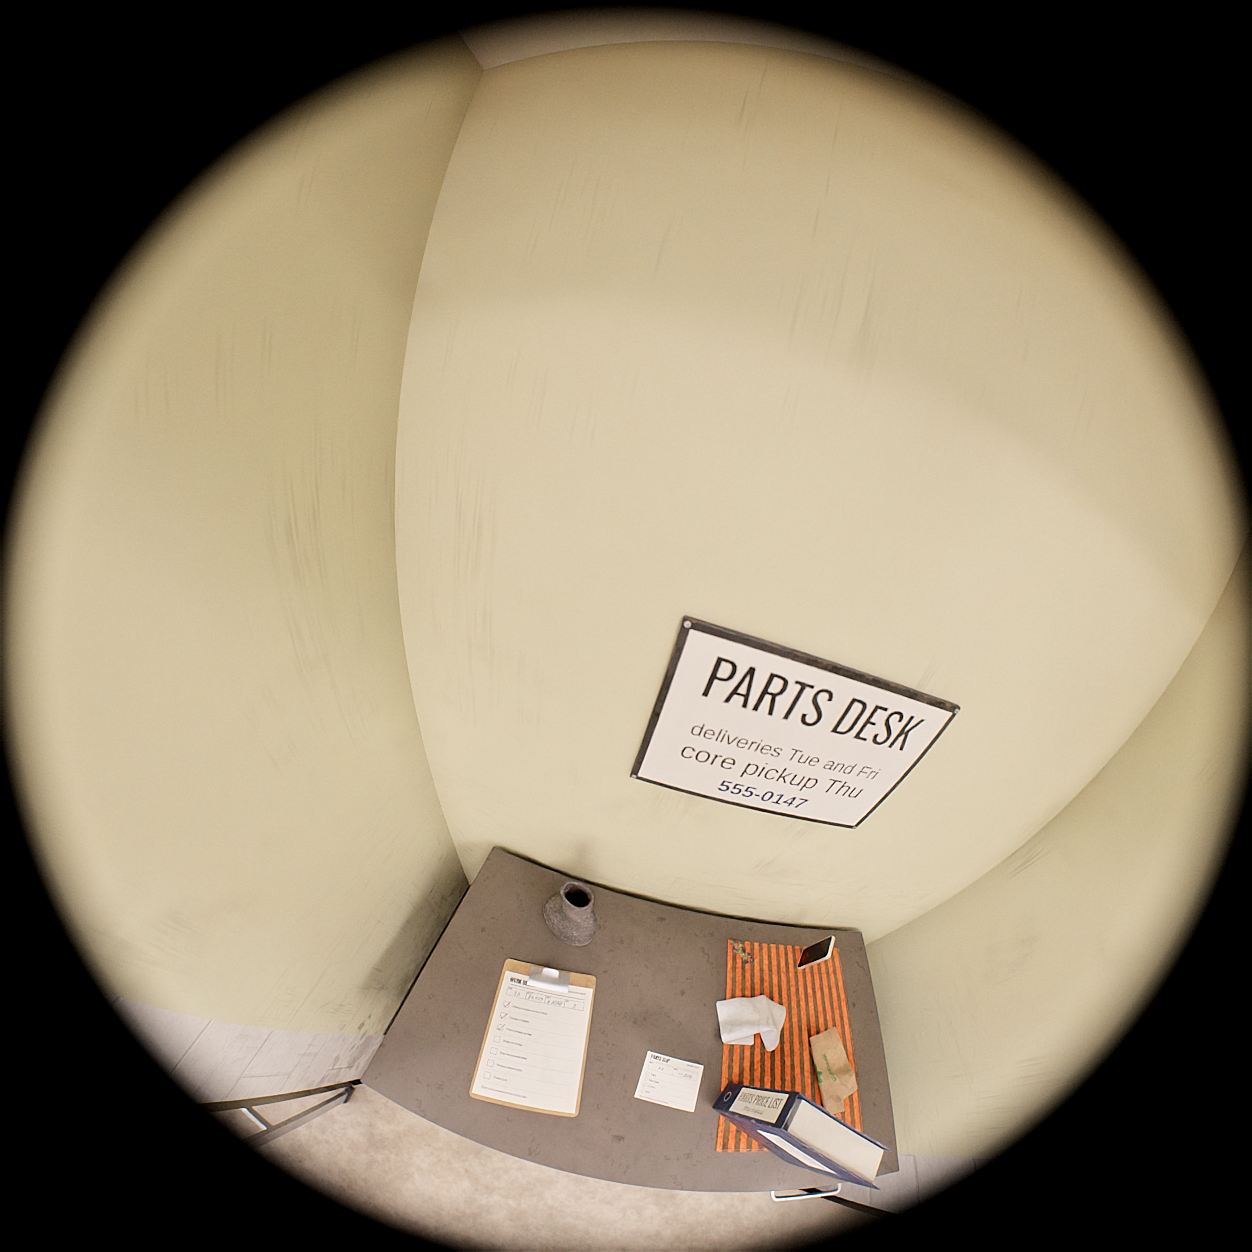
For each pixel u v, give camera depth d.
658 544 0.396
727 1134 0.271
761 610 0.403
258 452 0.214
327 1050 0.325
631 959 0.631
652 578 0.417
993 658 0.340
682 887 0.750
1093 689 0.295
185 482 0.151
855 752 0.445
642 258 0.245
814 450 0.308
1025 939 0.339
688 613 0.426
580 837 0.723
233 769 0.253
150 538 0.134
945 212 0.128
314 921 0.374
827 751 0.455
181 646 0.183
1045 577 0.272
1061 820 0.393
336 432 0.299
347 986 0.437
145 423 0.097
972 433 0.242
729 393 0.303
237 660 0.253
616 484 0.375
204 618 0.205
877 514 0.318
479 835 0.866
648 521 0.387
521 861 0.815
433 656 0.567
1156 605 0.200
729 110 0.123
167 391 0.103
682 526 0.381
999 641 0.328
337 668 0.421
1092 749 0.330
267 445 0.221
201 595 0.197
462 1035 0.390
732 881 0.694
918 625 0.356
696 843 0.641
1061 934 0.267
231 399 0.162
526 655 0.513
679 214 0.211
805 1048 0.429
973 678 0.361
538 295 0.282
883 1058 0.372
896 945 0.690
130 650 0.130
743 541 0.372
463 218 0.233
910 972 0.581
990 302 0.163
